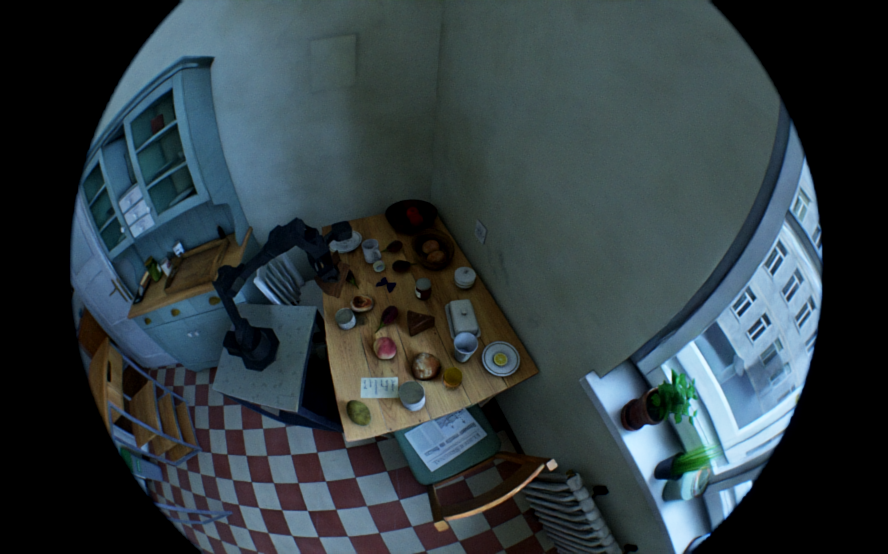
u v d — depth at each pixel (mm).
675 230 295
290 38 554
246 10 283
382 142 1185
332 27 610
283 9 403
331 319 894
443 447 795
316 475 882
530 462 532
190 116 401
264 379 660
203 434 754
